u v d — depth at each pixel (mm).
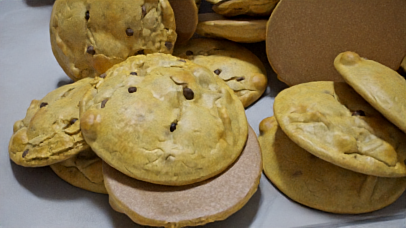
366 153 338
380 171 335
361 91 347
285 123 353
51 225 356
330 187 356
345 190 353
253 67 462
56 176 391
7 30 563
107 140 340
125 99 351
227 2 456
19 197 376
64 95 411
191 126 344
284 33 433
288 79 443
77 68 453
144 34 428
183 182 338
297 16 428
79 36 440
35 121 382
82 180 376
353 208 351
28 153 372
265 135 402
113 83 364
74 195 376
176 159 336
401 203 360
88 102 360
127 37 431
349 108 368
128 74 371
